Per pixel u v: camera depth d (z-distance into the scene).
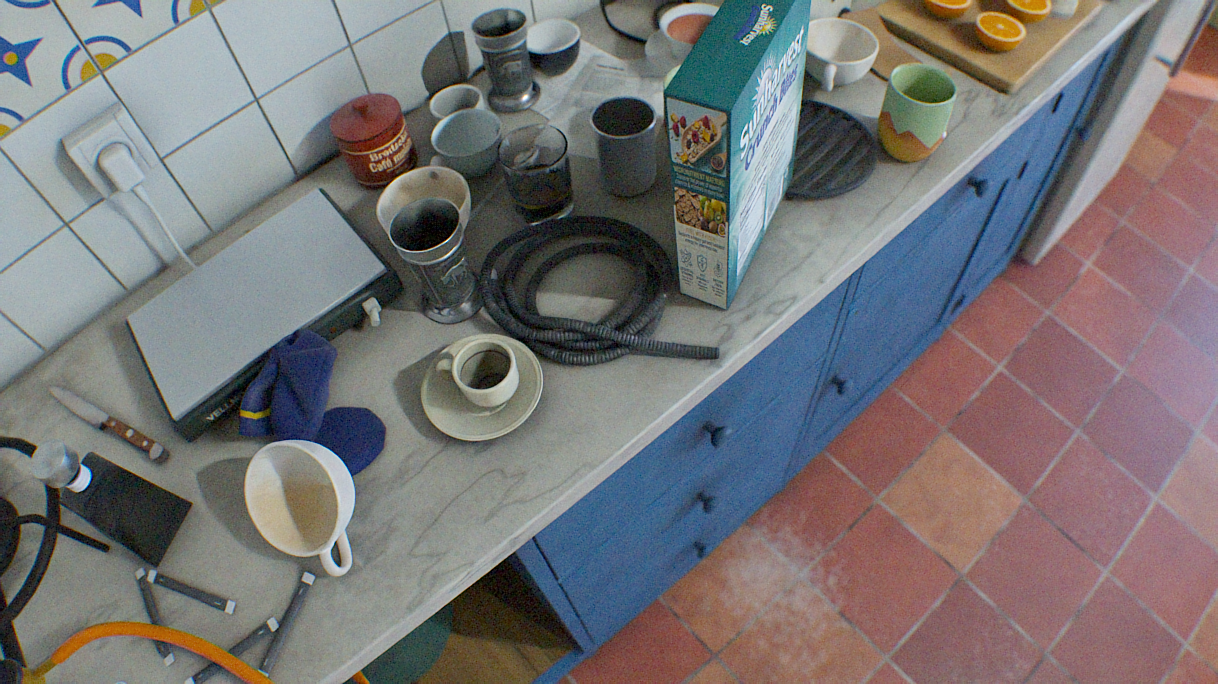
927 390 1.698
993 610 1.408
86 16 0.641
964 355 1.738
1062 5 0.986
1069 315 1.768
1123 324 1.737
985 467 1.579
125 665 0.628
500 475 0.710
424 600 0.649
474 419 0.735
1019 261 1.874
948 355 1.742
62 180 0.734
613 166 0.842
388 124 0.865
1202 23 1.114
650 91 0.988
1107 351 1.701
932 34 0.993
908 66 0.827
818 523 1.555
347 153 0.885
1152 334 1.712
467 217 0.839
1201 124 2.121
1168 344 1.691
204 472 0.738
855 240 0.824
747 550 1.540
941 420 1.653
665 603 1.497
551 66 0.988
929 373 1.721
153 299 0.812
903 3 1.040
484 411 0.742
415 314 0.823
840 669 1.386
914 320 1.434
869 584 1.472
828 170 0.886
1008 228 1.550
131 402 0.795
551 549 0.844
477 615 1.428
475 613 1.430
